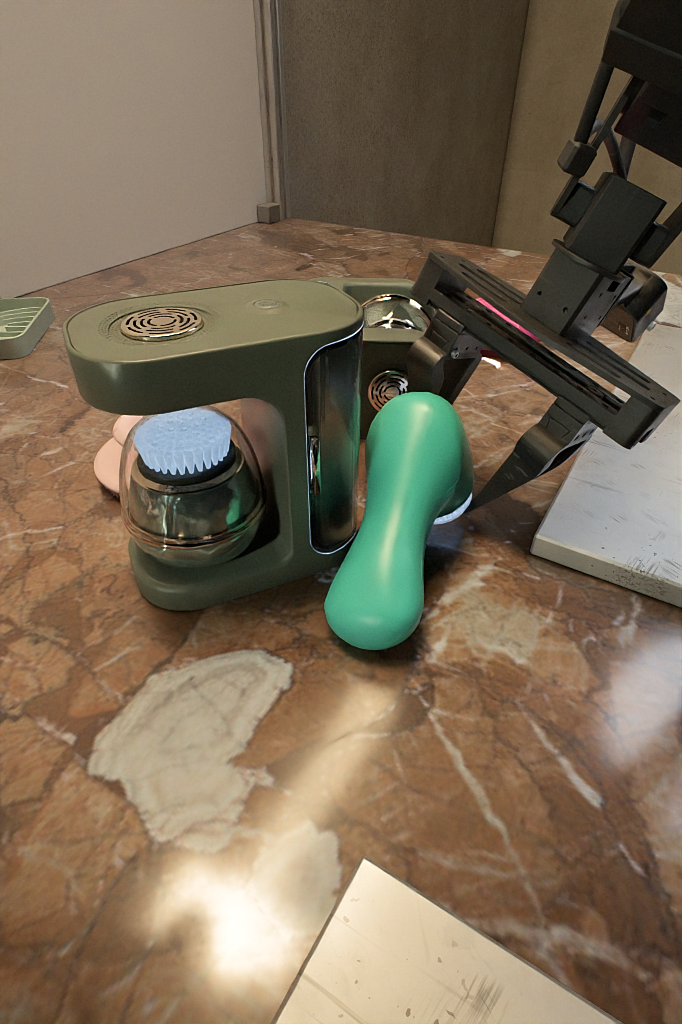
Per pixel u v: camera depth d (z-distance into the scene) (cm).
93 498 38.2
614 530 33.5
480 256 84.0
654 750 24.6
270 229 96.2
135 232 80.3
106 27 67.9
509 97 216.2
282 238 91.6
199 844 21.6
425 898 18.9
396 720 25.6
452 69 168.5
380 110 141.7
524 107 221.4
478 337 31.7
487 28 180.6
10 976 18.5
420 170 170.8
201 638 29.1
